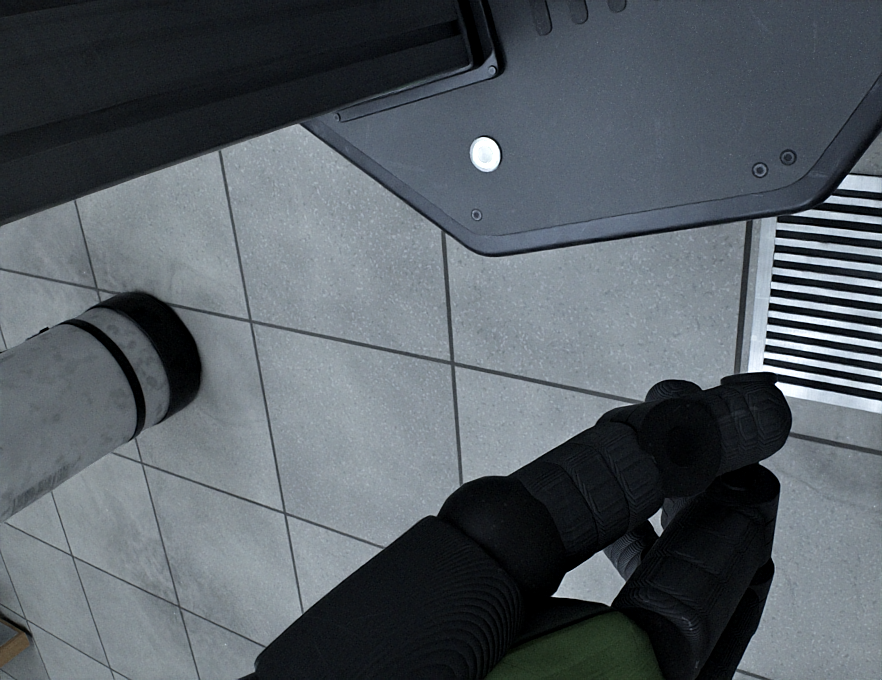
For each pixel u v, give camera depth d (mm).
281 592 1301
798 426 756
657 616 134
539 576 130
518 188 522
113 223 1157
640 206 485
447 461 1003
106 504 1483
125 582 1565
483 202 539
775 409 154
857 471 743
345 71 396
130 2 302
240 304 1086
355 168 901
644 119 464
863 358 698
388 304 954
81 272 1243
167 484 1350
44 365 1017
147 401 1107
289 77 372
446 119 529
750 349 747
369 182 899
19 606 1907
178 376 1141
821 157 425
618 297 799
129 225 1140
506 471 960
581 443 145
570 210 509
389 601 121
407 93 528
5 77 262
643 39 448
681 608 135
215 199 1033
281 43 363
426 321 934
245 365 1130
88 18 288
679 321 776
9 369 996
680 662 129
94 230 1186
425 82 505
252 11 350
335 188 927
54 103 276
